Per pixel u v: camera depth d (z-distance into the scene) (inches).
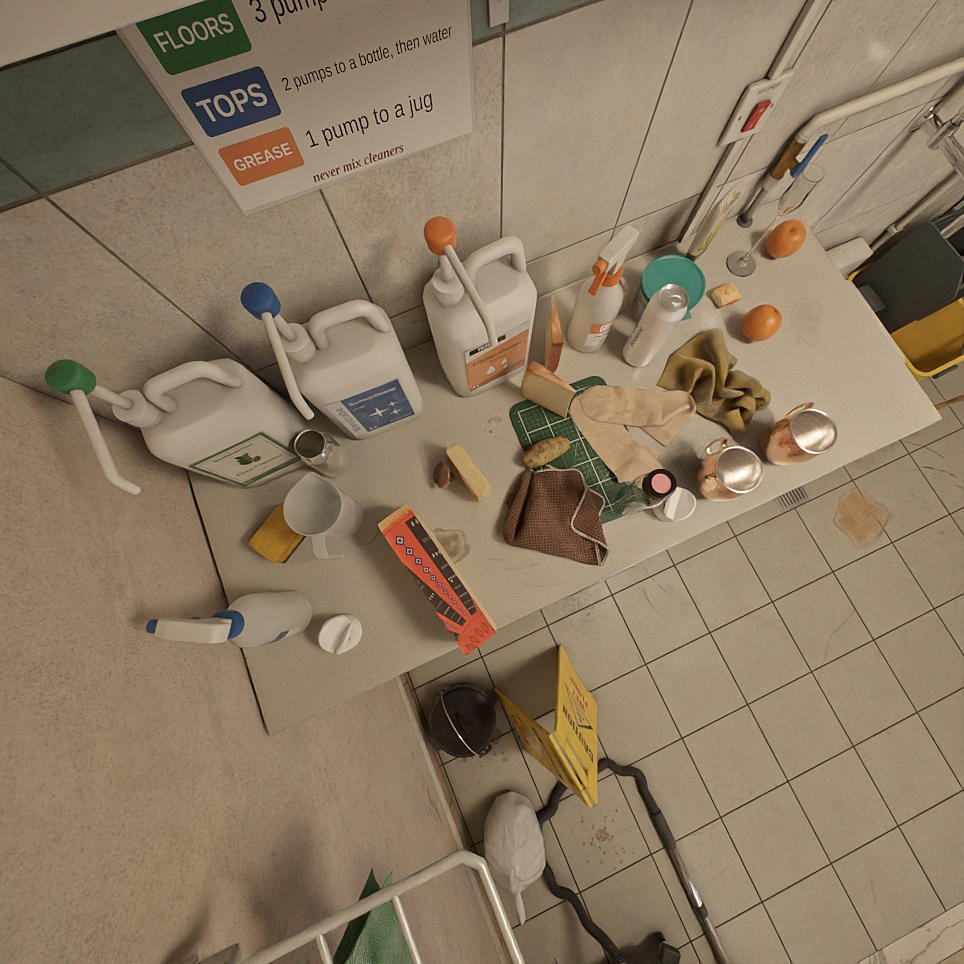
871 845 55.83
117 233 16.70
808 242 34.18
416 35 14.89
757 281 33.49
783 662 60.44
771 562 63.26
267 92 14.59
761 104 23.88
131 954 15.59
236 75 13.85
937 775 57.45
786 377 31.84
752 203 33.00
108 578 21.27
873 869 55.28
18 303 17.51
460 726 53.37
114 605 20.96
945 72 27.63
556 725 38.88
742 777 57.52
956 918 54.16
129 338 21.23
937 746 58.23
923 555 63.36
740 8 18.98
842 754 58.02
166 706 21.37
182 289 20.04
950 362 54.02
